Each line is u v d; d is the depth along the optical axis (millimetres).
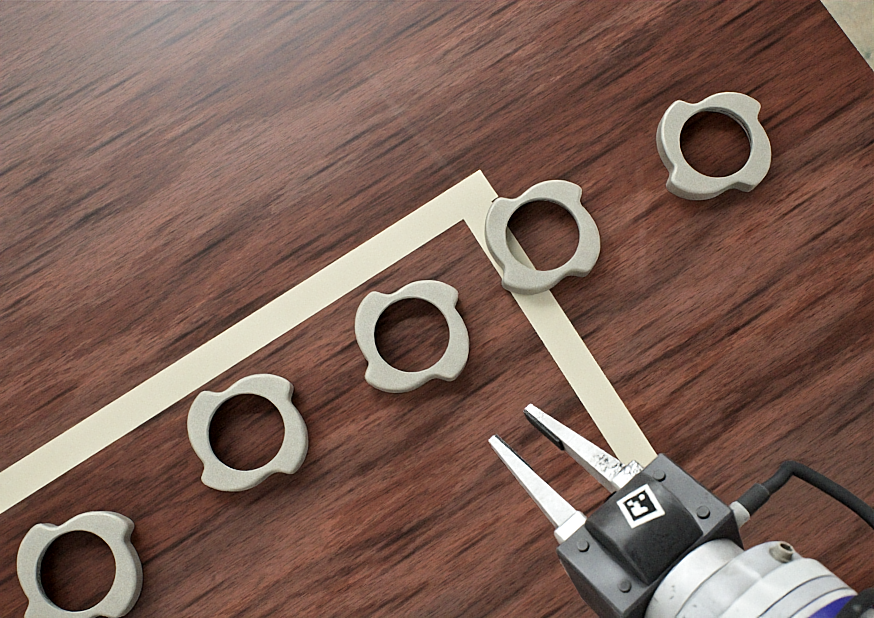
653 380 702
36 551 664
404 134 731
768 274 715
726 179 710
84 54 740
